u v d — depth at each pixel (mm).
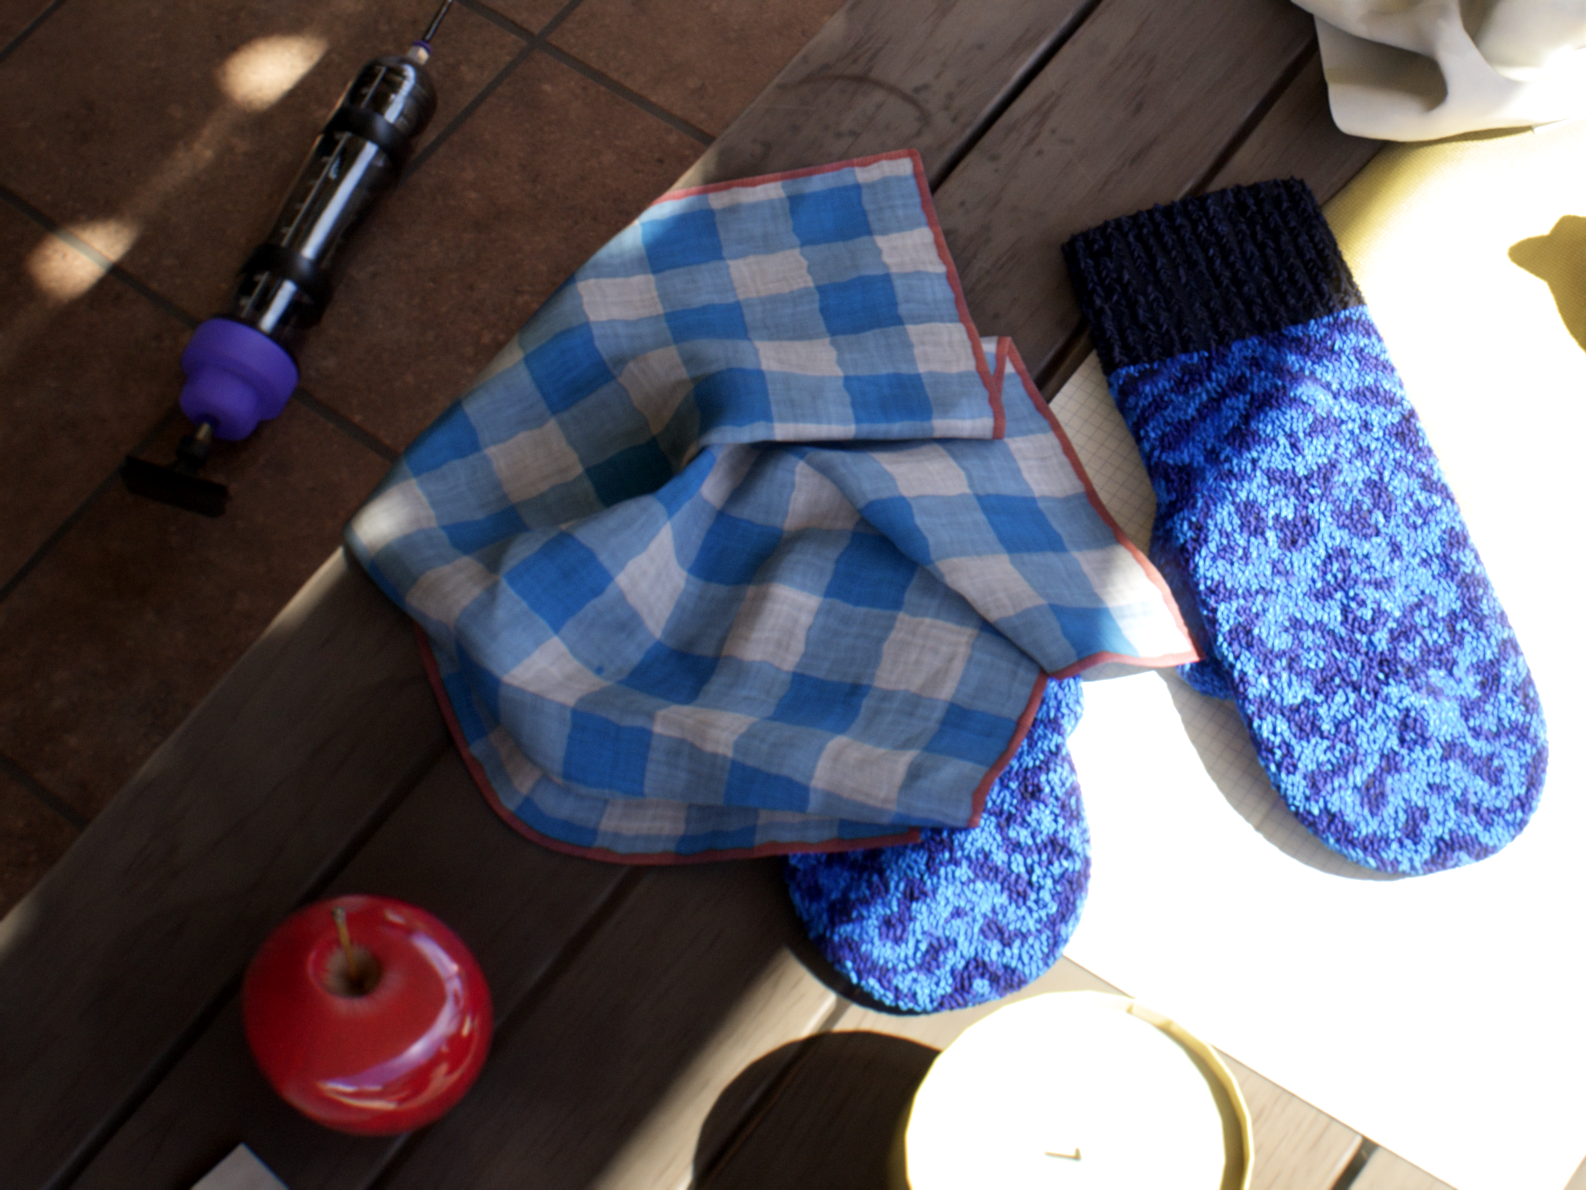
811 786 1029
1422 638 1089
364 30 2212
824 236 1203
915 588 1081
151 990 1012
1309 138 1241
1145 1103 933
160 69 2187
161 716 1882
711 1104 997
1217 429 1130
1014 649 1071
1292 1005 1022
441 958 962
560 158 2148
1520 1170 987
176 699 1890
